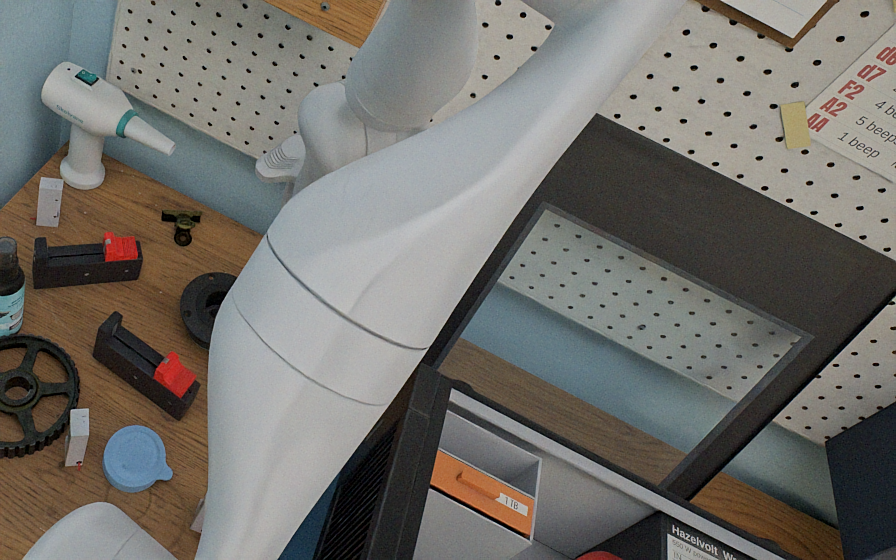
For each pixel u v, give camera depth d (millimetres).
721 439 819
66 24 906
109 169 984
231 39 818
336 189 324
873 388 796
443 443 713
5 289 721
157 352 781
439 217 301
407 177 311
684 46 650
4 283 719
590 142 729
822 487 945
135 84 911
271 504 323
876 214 679
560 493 721
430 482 627
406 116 498
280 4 690
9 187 973
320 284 307
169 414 784
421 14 395
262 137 889
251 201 999
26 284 837
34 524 679
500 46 711
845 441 834
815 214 701
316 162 607
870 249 696
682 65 661
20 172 984
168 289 888
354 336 306
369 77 487
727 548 671
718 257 741
